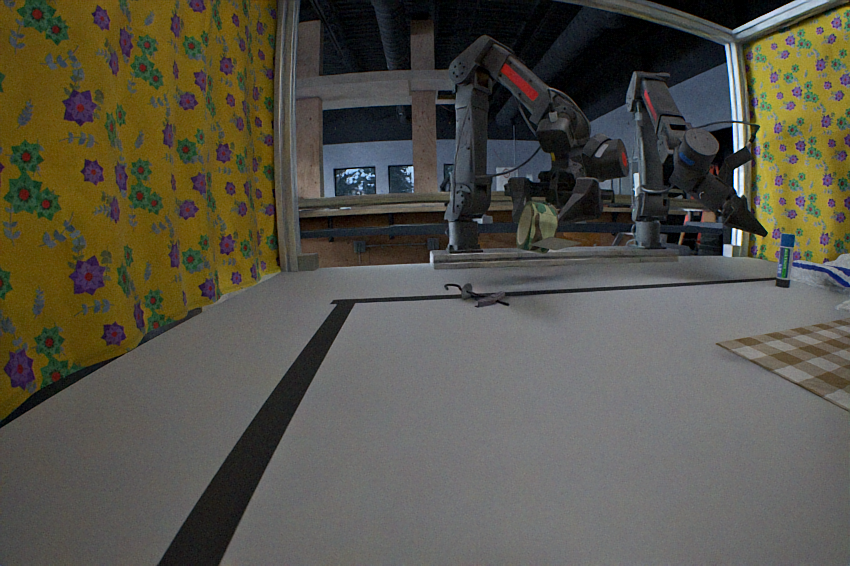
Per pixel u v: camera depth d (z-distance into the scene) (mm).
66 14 159
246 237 575
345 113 10563
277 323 369
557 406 195
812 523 78
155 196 335
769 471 112
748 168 811
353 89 4526
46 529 75
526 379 232
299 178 4902
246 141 565
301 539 104
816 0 442
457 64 630
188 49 361
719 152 6066
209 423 173
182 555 87
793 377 184
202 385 218
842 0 385
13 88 137
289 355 279
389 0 3332
